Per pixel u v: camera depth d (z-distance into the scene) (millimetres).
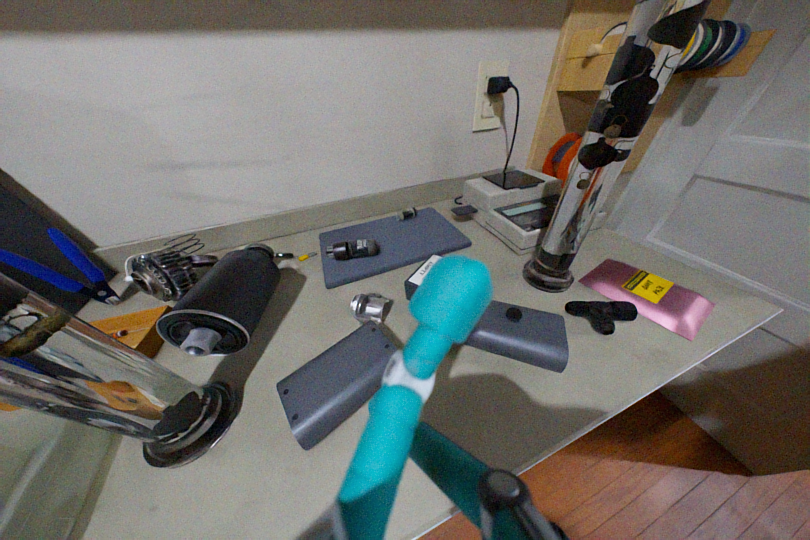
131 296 346
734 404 772
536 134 545
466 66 415
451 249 380
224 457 183
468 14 371
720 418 816
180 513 160
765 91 576
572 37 433
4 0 230
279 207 441
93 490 172
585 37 414
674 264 329
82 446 195
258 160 385
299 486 167
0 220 279
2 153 285
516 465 169
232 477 173
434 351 65
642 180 820
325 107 375
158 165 344
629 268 310
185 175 362
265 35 306
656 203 829
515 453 174
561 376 217
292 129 377
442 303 64
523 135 545
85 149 308
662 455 830
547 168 579
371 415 62
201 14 278
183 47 287
